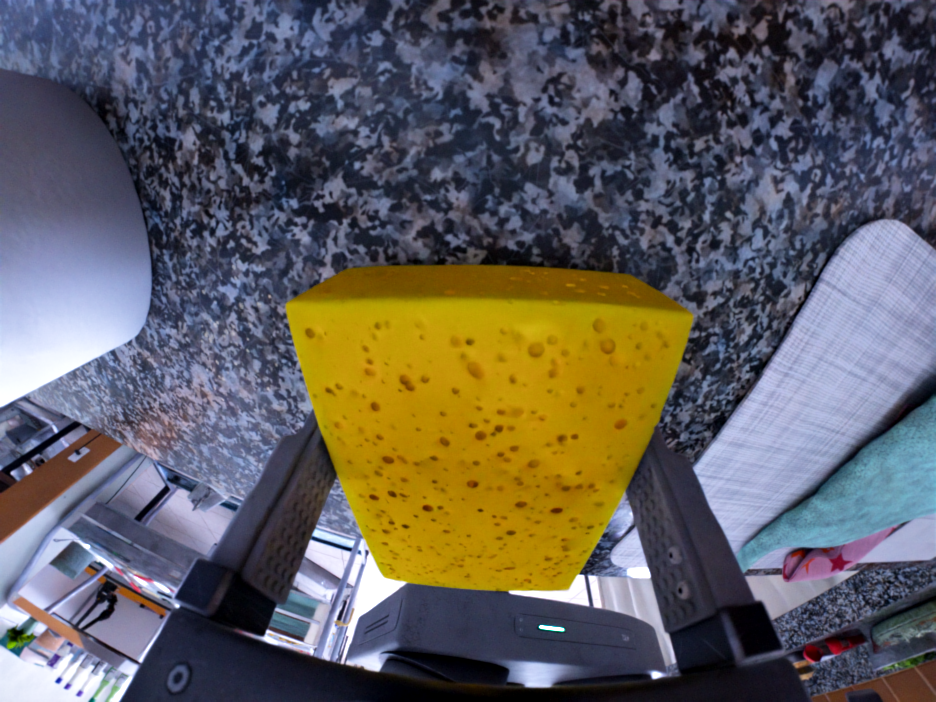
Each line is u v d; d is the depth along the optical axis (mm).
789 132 64
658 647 353
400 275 86
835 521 125
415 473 93
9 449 1353
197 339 125
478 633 271
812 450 123
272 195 92
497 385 74
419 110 77
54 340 74
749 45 55
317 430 93
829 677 540
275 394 136
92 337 92
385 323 69
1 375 60
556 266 97
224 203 93
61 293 71
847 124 58
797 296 89
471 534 108
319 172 88
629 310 62
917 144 54
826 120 59
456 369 73
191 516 2365
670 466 77
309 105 77
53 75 65
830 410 109
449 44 67
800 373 102
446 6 61
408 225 95
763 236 81
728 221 81
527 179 85
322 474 91
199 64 68
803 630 418
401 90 74
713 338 102
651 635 359
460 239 96
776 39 52
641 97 68
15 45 58
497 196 88
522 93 72
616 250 92
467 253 98
